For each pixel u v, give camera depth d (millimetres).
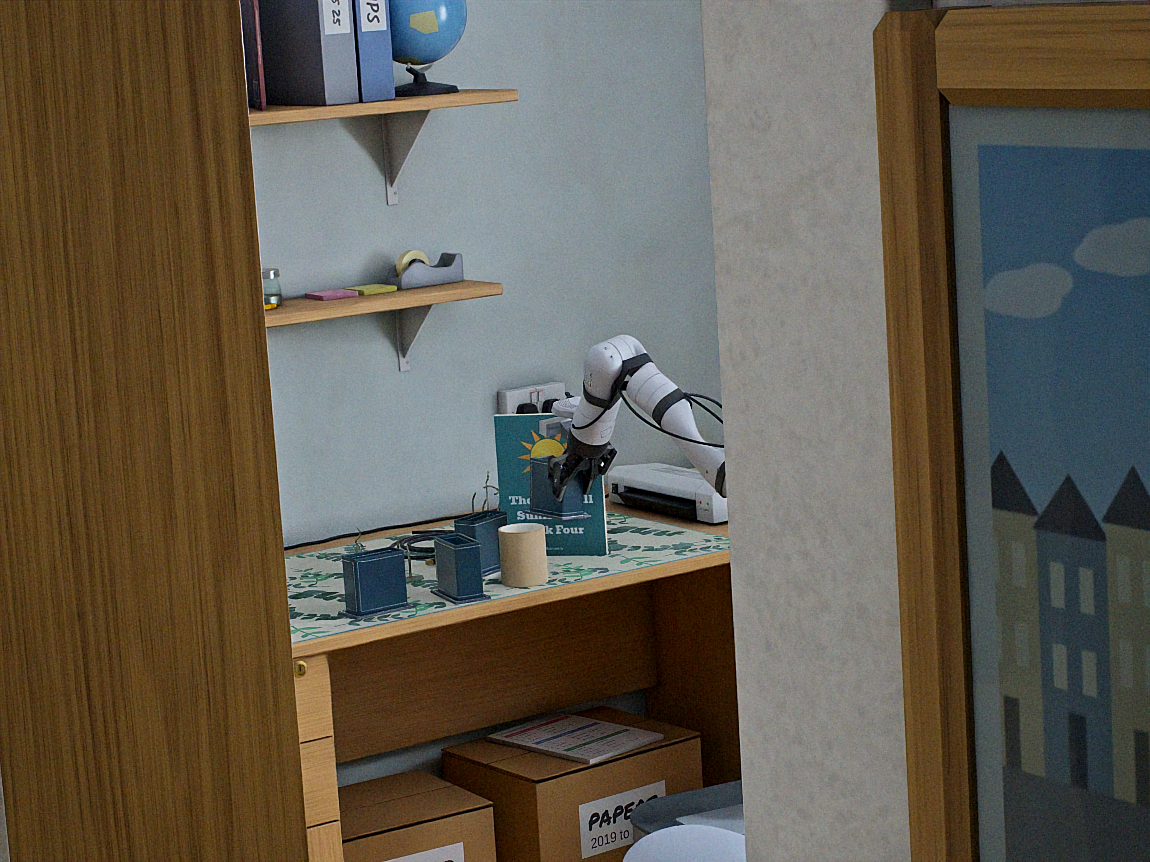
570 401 4935
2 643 1789
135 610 1841
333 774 4690
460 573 4818
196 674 1873
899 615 639
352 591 4766
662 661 5857
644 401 4739
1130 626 568
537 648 5698
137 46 1799
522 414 5120
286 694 1915
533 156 5658
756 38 651
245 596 1888
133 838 1858
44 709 1811
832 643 661
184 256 1834
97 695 1832
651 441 5908
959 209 591
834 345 644
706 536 5246
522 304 5681
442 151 5532
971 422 599
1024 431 585
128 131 1802
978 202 586
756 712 691
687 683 5793
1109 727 578
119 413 1819
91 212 1793
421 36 5208
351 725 5460
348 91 5097
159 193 1819
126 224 1808
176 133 1822
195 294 1842
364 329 5472
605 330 5808
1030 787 601
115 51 1790
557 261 5720
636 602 5832
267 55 5228
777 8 643
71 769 1827
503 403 5655
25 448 1784
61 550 1806
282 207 5339
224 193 1846
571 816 5397
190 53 1821
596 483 5112
